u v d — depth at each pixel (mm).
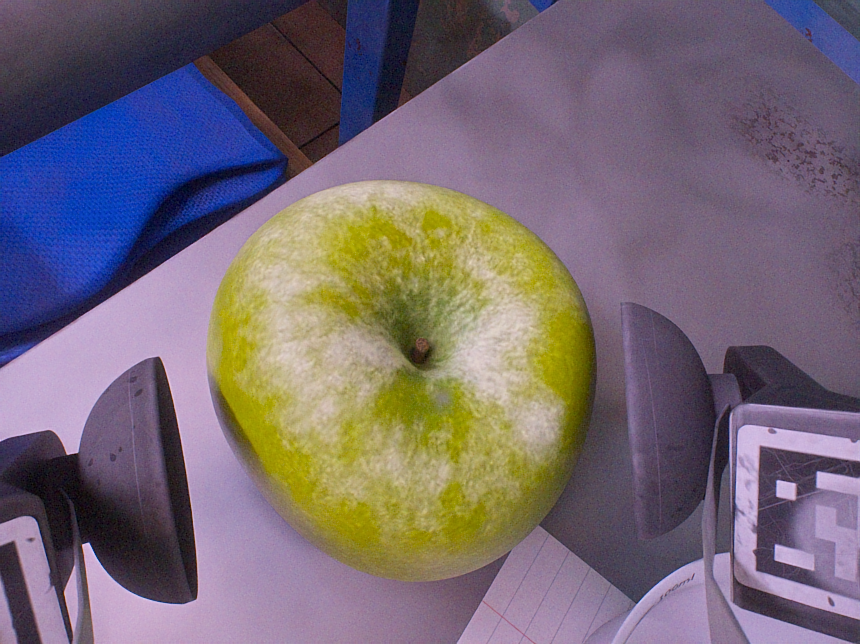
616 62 211
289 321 81
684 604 130
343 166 170
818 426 57
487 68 196
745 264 193
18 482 70
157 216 474
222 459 135
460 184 177
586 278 176
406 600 134
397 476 79
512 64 199
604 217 186
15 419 128
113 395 80
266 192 538
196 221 514
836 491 56
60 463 82
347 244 86
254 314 83
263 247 87
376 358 84
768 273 194
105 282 425
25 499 58
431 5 799
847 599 56
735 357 86
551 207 182
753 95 222
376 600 132
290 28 960
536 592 141
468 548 88
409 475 80
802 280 196
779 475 59
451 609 135
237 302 86
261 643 124
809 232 204
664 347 81
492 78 195
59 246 424
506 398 88
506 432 86
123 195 450
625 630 97
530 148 188
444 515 82
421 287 93
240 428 89
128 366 137
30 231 424
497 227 97
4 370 131
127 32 174
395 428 80
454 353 97
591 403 97
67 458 83
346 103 465
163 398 104
